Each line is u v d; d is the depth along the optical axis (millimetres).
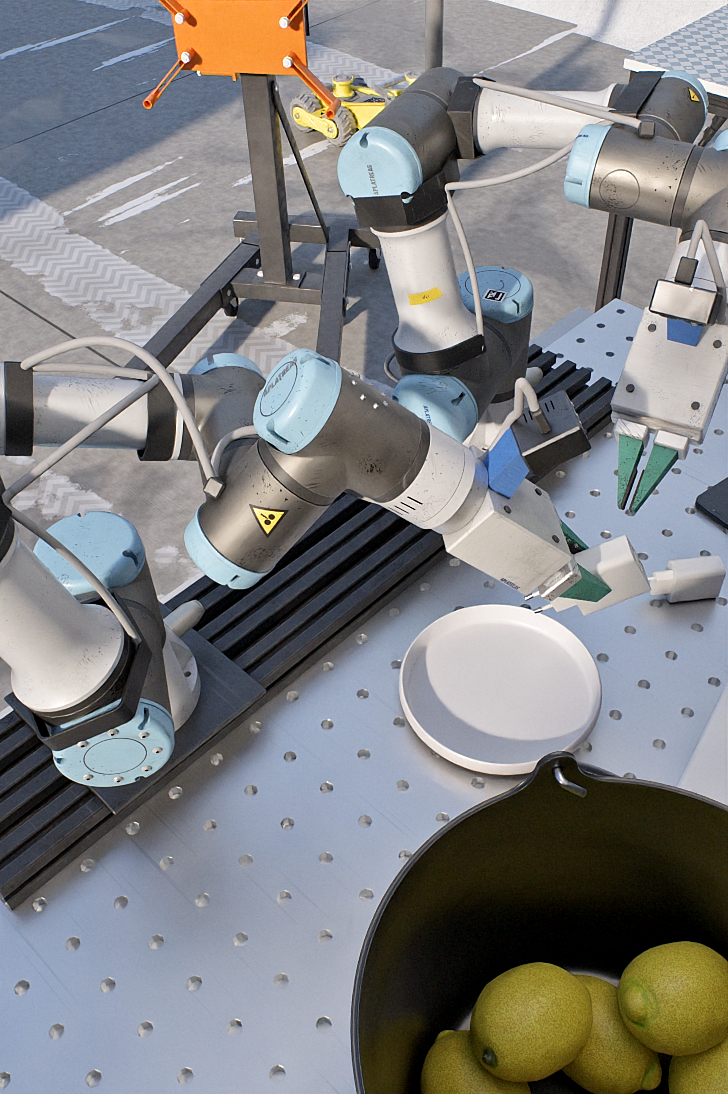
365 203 882
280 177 2555
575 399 1279
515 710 988
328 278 2752
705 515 1184
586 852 735
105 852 906
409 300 952
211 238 3226
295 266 3090
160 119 3888
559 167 3504
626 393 755
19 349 2822
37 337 2861
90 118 3916
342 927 851
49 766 931
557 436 637
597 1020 716
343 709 1007
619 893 758
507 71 4122
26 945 848
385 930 639
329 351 2512
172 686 918
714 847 692
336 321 2604
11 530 634
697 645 1050
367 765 961
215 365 733
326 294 2696
